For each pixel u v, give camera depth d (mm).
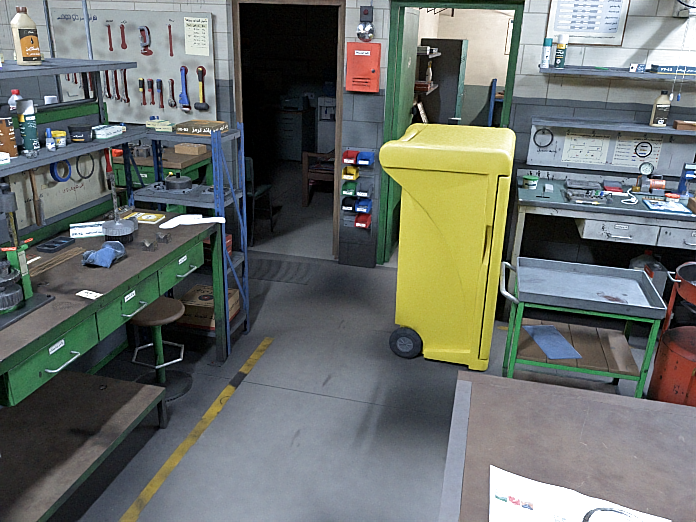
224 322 3402
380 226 4906
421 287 3426
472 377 1837
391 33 4356
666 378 2734
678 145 4036
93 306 2205
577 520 1304
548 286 2790
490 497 1353
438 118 6896
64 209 2854
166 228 2989
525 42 4069
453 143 3147
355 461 2713
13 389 1866
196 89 4718
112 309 2330
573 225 4423
